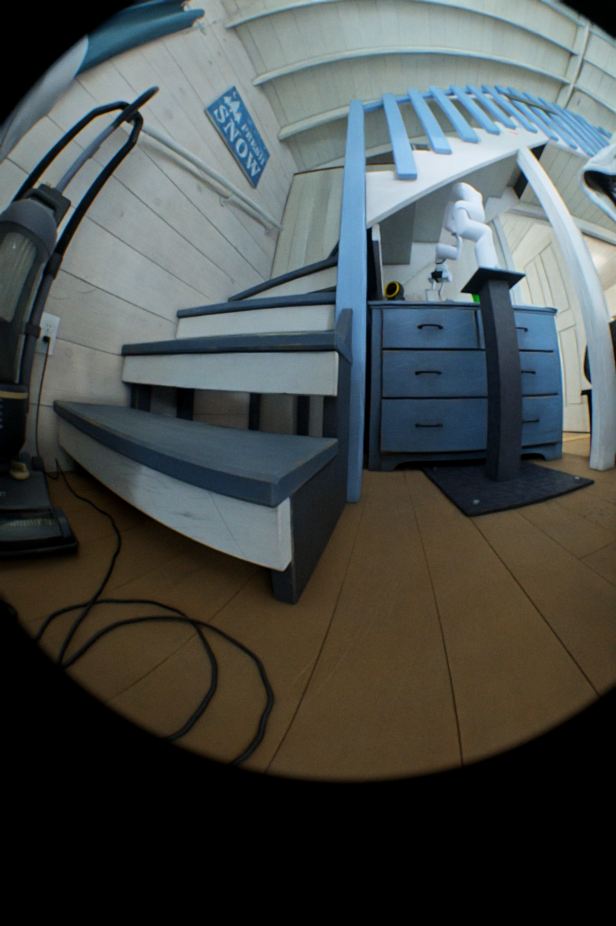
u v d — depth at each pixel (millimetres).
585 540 226
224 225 1137
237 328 829
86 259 411
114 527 244
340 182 1881
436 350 1044
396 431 976
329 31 611
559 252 1586
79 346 433
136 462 256
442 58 936
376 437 1020
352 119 968
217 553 304
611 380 567
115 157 283
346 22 526
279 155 1628
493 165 1097
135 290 648
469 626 150
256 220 1472
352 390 689
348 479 644
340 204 1820
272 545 209
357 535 440
